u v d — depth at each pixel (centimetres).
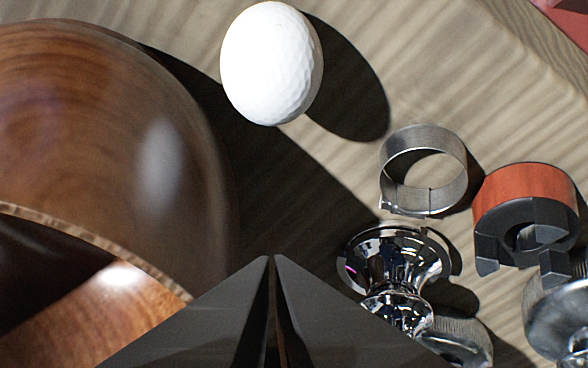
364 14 29.5
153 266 24.5
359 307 10.9
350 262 40.8
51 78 26.5
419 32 29.9
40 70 26.6
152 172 26.3
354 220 39.7
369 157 35.8
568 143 33.6
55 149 24.5
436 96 32.4
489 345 46.0
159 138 27.5
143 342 9.7
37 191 23.3
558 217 33.1
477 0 28.9
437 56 30.7
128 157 25.9
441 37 29.9
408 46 30.5
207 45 31.6
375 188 37.5
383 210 38.8
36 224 40.2
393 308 37.9
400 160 35.7
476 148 34.5
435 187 37.0
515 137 33.7
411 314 38.0
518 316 45.2
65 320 40.5
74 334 40.3
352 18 29.7
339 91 32.8
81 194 24.0
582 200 36.4
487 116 32.9
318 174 37.2
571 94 31.5
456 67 31.0
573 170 34.9
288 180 37.8
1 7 31.2
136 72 28.7
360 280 41.0
